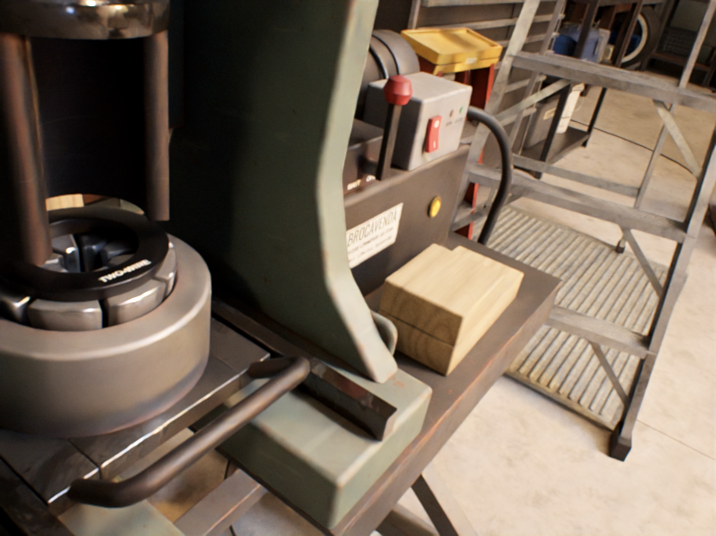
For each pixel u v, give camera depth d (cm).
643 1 572.9
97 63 38.1
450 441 153.6
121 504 31.4
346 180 57.0
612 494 146.5
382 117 65.3
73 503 35.6
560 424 165.1
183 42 48.4
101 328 37.5
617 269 249.2
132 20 30.0
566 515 139.1
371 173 57.9
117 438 38.4
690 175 378.3
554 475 149.0
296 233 48.6
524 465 150.3
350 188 58.3
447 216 80.6
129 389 37.7
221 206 52.9
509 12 226.2
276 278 52.0
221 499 111.2
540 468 150.3
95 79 38.7
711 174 139.1
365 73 68.0
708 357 204.3
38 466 35.7
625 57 607.3
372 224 63.0
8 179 31.9
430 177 70.5
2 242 34.4
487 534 131.6
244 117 47.5
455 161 74.8
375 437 44.2
